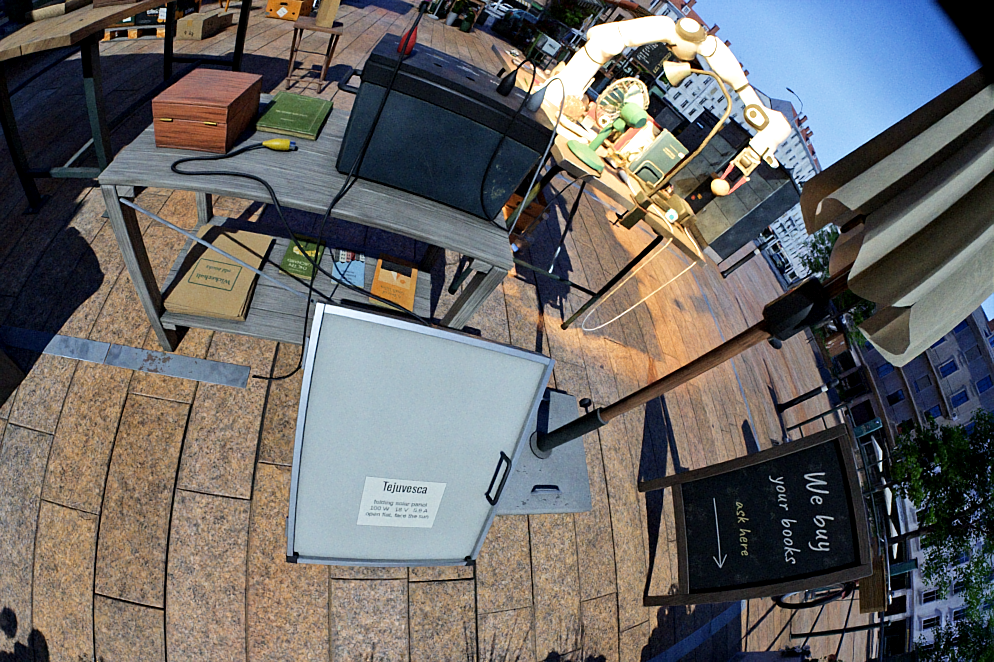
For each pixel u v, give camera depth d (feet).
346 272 3.224
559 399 4.366
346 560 2.648
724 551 3.384
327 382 2.101
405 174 1.790
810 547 2.486
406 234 1.834
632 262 3.948
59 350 2.070
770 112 2.011
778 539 2.860
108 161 2.163
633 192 2.762
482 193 1.913
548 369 2.527
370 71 1.196
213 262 2.543
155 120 1.123
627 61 10.160
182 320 2.349
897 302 0.724
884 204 0.676
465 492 2.781
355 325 2.027
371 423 2.299
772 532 2.955
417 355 2.223
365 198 1.772
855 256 1.259
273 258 2.949
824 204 0.989
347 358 2.086
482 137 1.581
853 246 1.291
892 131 0.505
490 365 2.415
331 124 1.963
